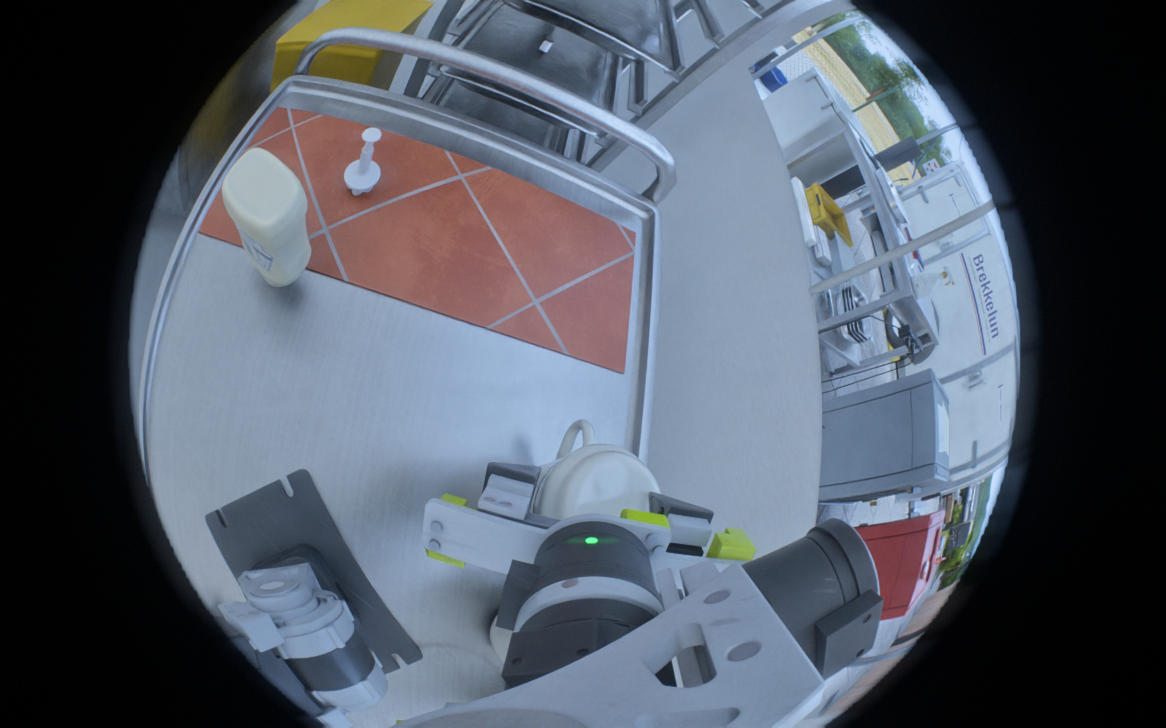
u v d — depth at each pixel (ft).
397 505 1.008
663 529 0.616
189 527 0.608
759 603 0.229
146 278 2.165
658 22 1.990
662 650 0.227
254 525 0.749
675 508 0.728
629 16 1.840
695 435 1.741
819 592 0.290
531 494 0.721
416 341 1.150
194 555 0.575
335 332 1.035
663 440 1.904
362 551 0.921
